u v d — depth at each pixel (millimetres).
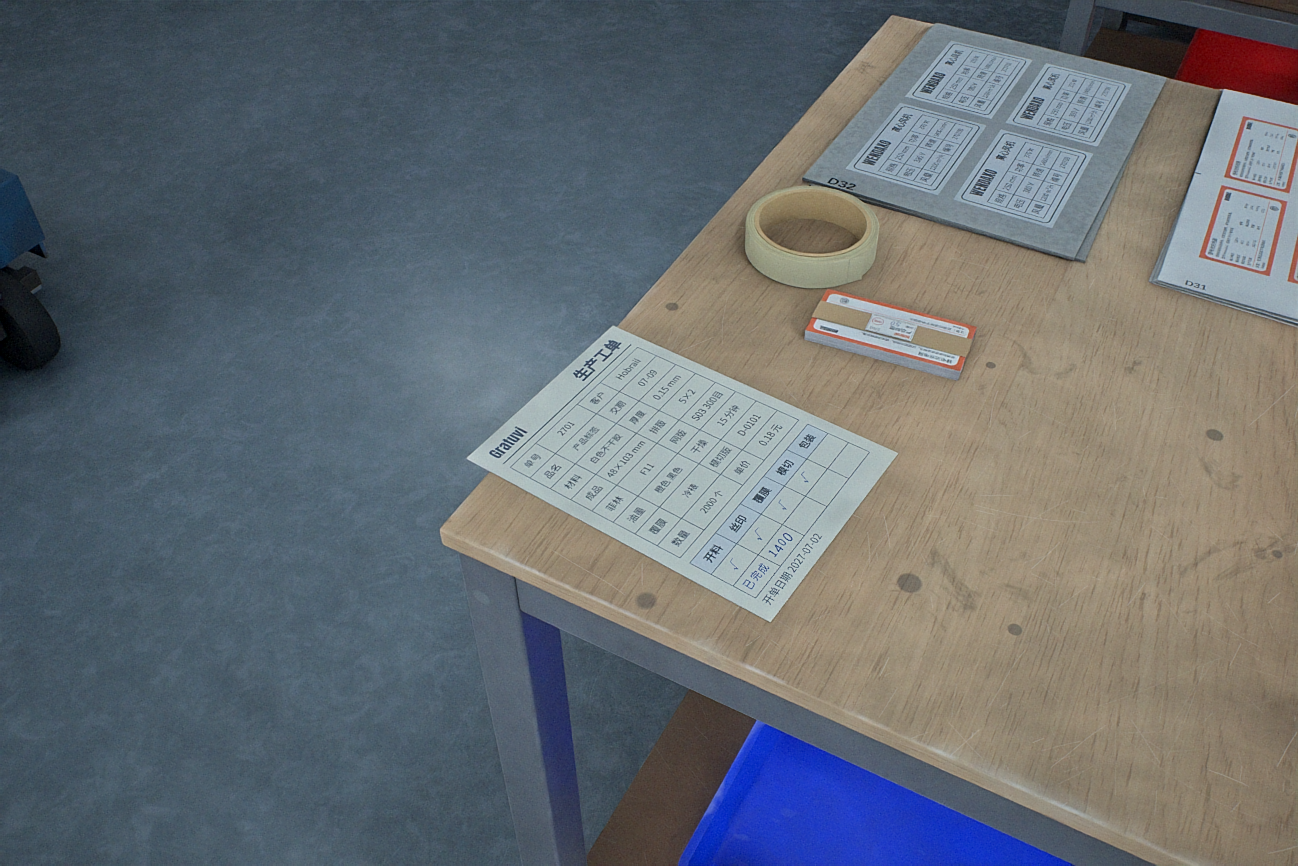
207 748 1438
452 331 1993
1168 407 722
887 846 1124
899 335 760
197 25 2827
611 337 776
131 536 1682
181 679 1509
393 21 2819
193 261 2147
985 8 2821
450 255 2146
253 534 1681
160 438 1823
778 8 2833
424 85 2594
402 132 2454
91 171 2372
